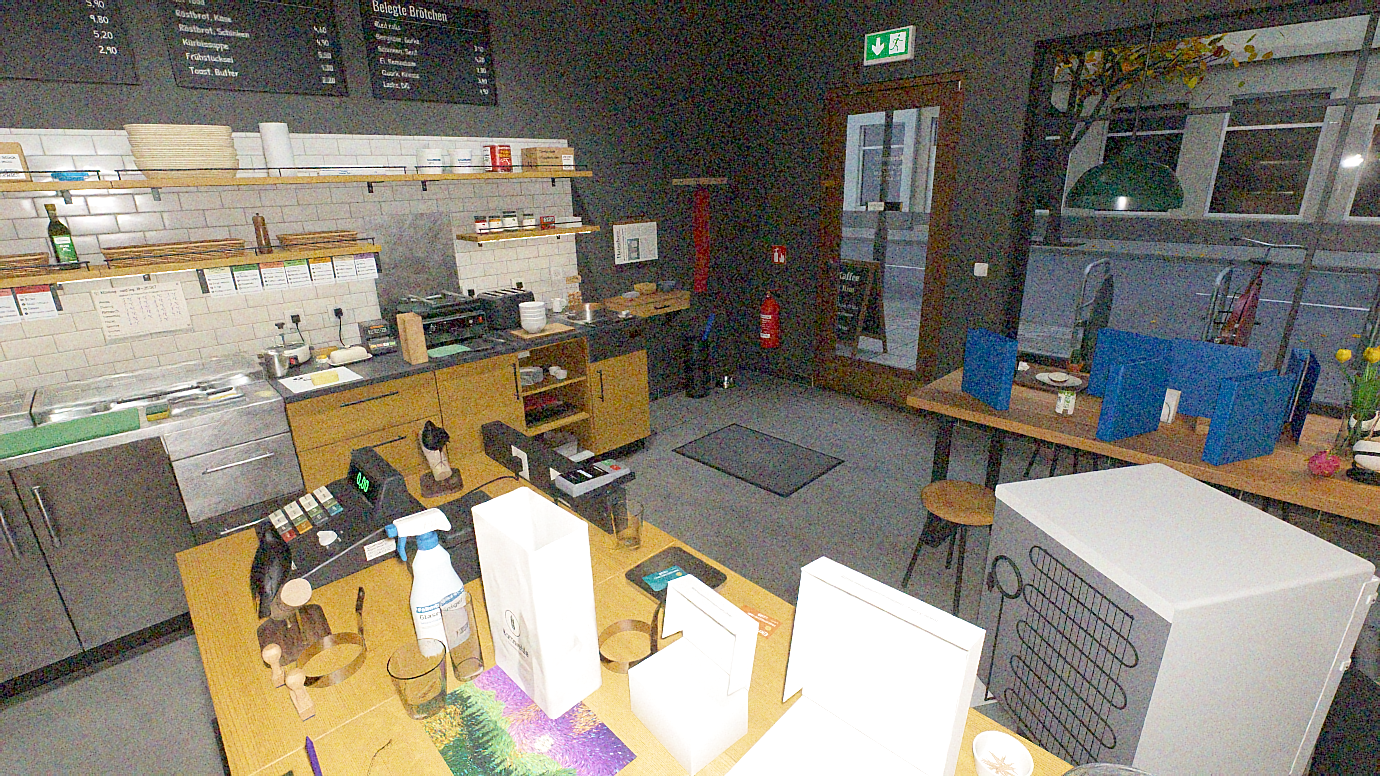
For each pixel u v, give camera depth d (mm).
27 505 2011
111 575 2204
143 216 2576
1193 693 1332
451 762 859
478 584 1247
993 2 3511
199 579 1281
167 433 2220
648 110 4274
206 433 2318
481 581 1256
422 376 2855
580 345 3522
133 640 2362
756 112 4889
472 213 3563
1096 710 1455
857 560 2816
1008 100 3576
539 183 3818
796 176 4759
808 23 4381
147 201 2574
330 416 2613
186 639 2414
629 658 1043
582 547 894
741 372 5575
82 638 2182
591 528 1439
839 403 4758
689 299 4564
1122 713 1381
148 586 2288
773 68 4679
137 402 2511
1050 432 2329
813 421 4423
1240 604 1268
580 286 4189
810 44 4408
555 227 3824
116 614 2237
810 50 4420
